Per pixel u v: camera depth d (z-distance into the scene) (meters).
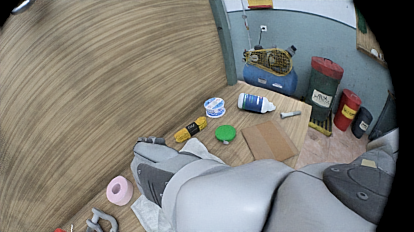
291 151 0.215
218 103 0.354
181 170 0.059
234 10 1.234
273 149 0.235
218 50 0.368
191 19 0.260
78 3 0.092
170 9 0.215
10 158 0.088
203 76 0.376
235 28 1.477
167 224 0.154
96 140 0.247
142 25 0.203
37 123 0.138
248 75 1.571
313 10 0.447
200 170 0.053
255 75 1.486
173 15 0.229
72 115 0.192
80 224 0.223
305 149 0.945
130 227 0.208
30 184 0.137
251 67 1.498
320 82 0.756
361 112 0.485
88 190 0.267
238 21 1.347
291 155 0.210
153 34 0.229
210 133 0.328
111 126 0.261
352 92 0.562
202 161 0.062
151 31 0.222
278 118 0.289
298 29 0.801
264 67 1.337
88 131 0.228
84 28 0.134
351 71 0.480
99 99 0.221
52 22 0.079
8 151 0.083
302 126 0.245
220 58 0.389
